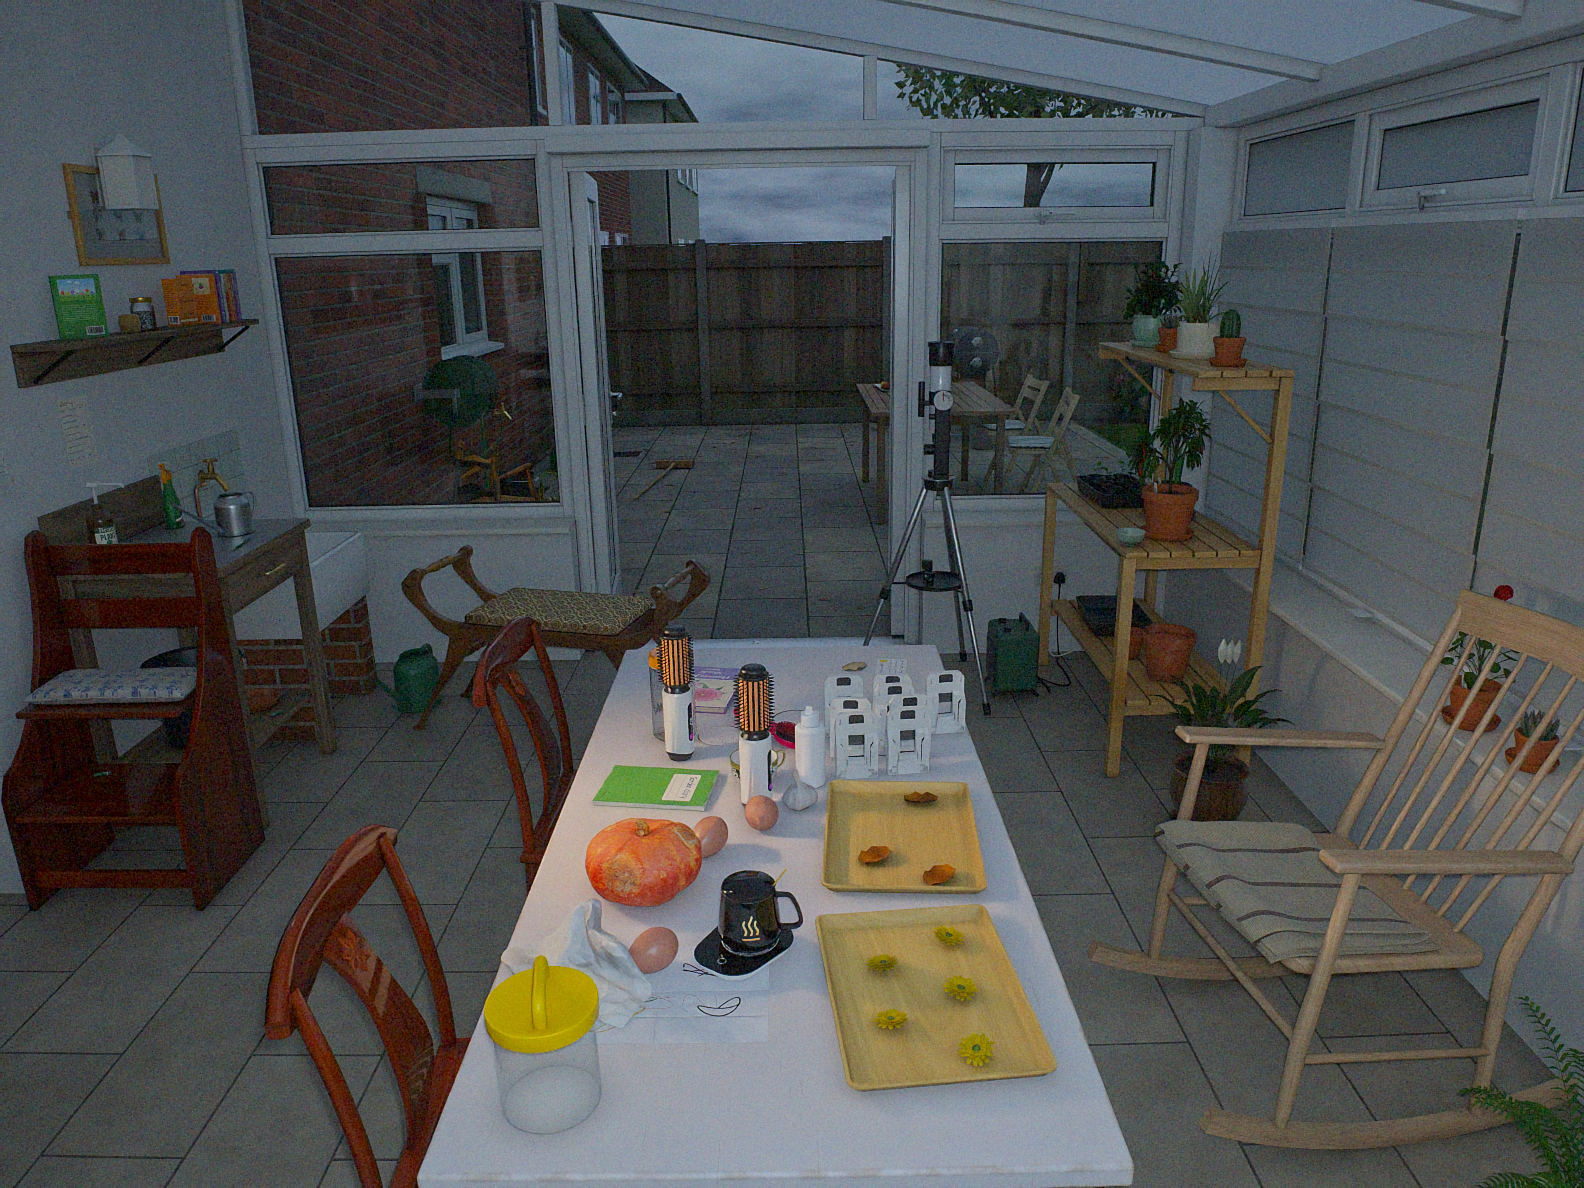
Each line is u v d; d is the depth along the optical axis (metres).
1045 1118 1.258
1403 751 2.857
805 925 1.638
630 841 1.682
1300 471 3.672
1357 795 2.487
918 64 4.232
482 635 3.887
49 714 2.881
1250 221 4.085
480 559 4.655
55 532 3.110
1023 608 4.733
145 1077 2.331
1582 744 2.349
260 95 4.461
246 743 3.211
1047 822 3.357
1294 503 3.740
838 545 6.590
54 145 3.164
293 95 4.769
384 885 3.069
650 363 11.197
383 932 2.851
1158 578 4.696
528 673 4.639
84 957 2.746
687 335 11.116
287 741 3.997
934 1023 1.420
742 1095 1.303
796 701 2.464
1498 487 2.622
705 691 2.485
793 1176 1.189
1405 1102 2.206
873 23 3.872
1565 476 2.384
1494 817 2.475
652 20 4.201
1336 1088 2.252
